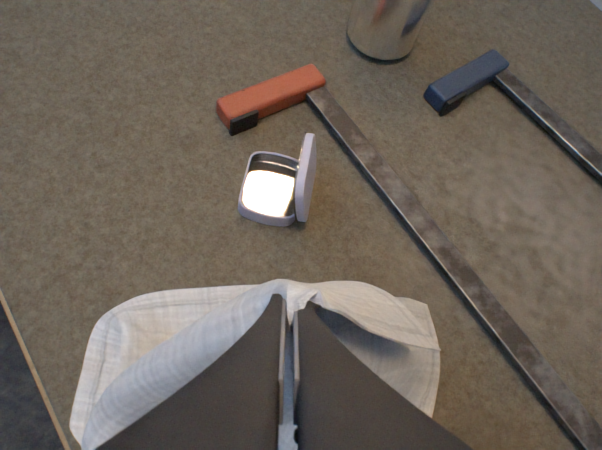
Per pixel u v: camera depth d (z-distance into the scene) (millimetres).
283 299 158
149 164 359
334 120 393
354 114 416
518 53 490
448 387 320
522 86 450
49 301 302
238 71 416
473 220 385
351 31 439
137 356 278
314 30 455
